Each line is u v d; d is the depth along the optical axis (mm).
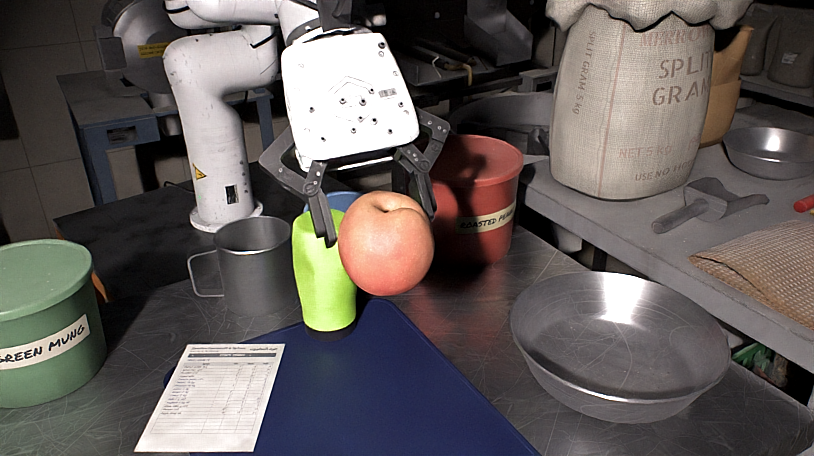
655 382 668
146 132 1892
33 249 691
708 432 610
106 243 1104
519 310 688
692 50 849
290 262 775
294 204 1225
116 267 1037
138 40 1885
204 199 1125
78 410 645
